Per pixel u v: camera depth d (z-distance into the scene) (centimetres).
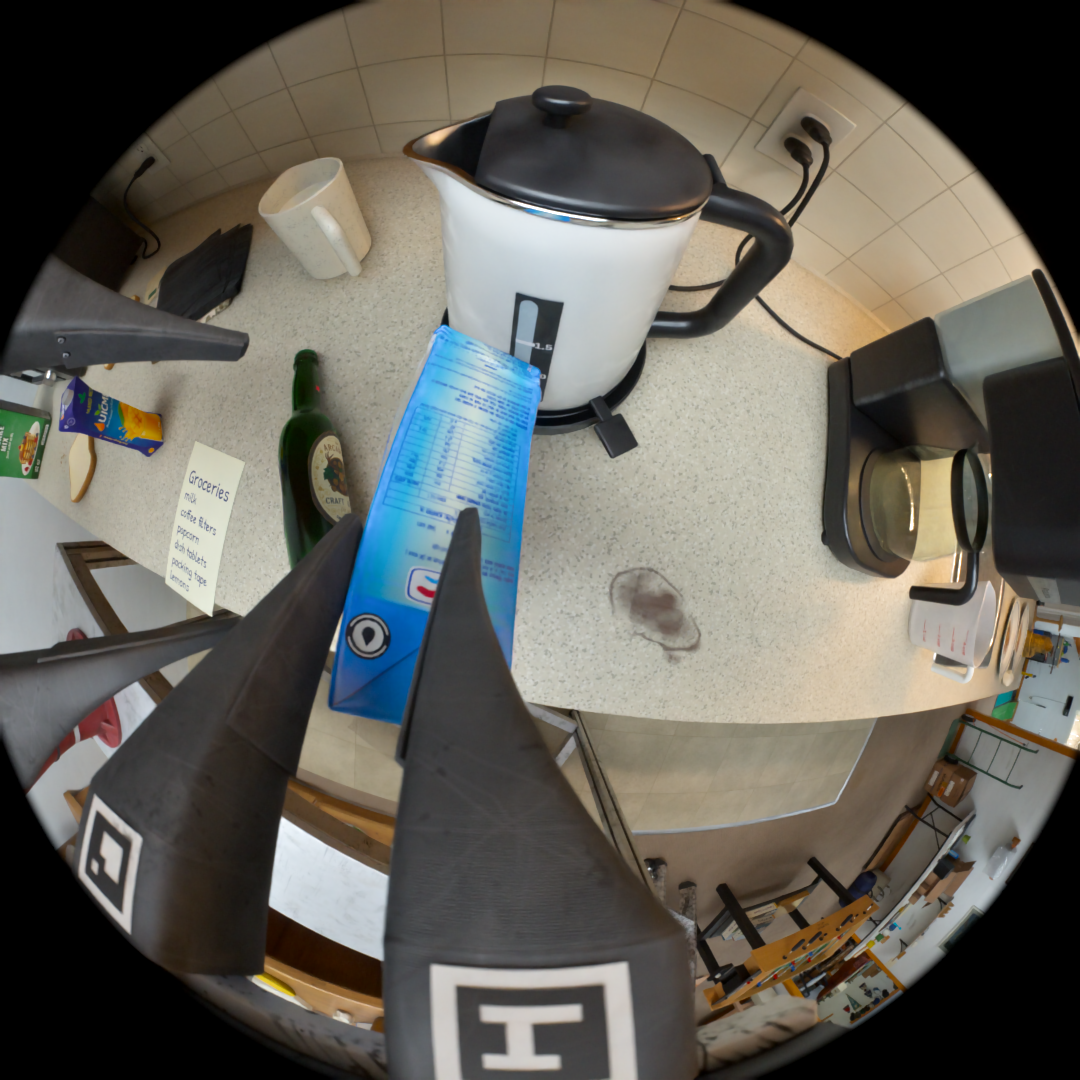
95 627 24.0
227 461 28.0
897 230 17.1
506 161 8.4
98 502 25.3
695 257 31.5
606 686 32.2
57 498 23.1
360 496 29.7
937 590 23.0
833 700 35.2
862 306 33.6
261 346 27.8
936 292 20.8
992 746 113.6
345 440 29.3
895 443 30.5
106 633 25.0
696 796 132.8
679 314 24.4
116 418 18.0
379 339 29.2
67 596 22.7
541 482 31.0
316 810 32.6
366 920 29.1
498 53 11.8
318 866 28.3
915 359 19.3
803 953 65.9
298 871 28.0
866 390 26.8
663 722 129.2
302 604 6.5
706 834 135.2
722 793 134.2
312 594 7.0
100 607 26.5
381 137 23.6
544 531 31.2
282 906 27.8
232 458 28.1
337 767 118.7
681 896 127.4
